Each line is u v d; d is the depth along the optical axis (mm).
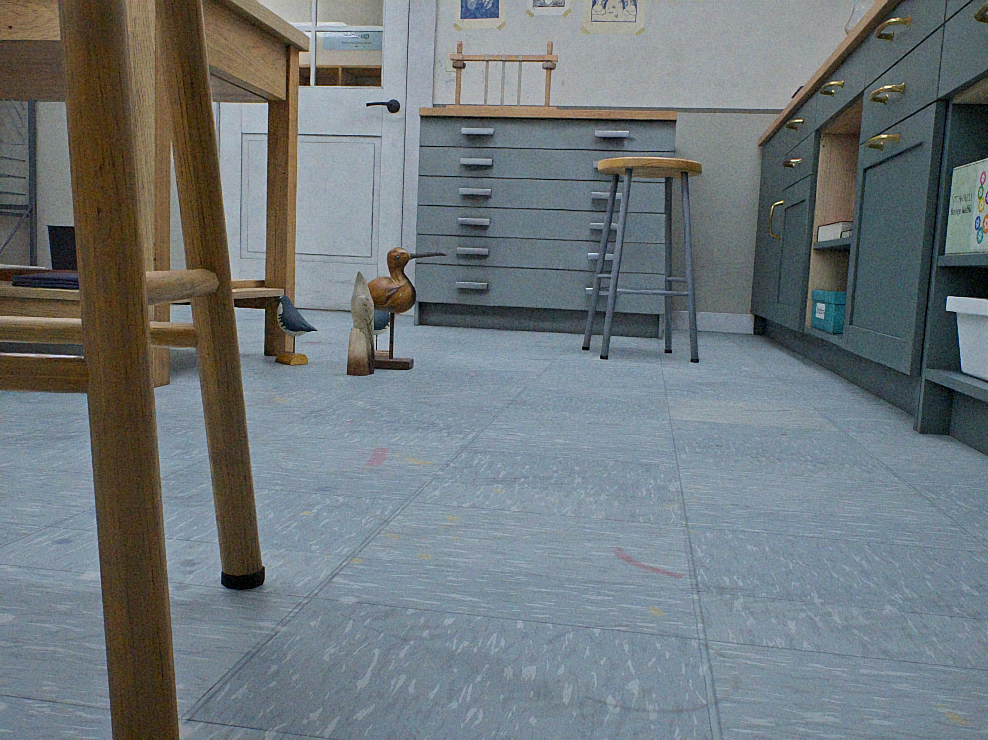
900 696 595
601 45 4181
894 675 627
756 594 774
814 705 578
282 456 1223
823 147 2788
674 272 4234
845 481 1222
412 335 3287
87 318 452
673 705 569
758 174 4126
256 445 1285
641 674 611
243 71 2090
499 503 1032
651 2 4125
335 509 977
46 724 514
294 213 2417
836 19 4003
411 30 4298
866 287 2047
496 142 3634
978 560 897
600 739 524
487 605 722
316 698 558
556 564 829
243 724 523
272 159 2363
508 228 3663
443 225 3705
